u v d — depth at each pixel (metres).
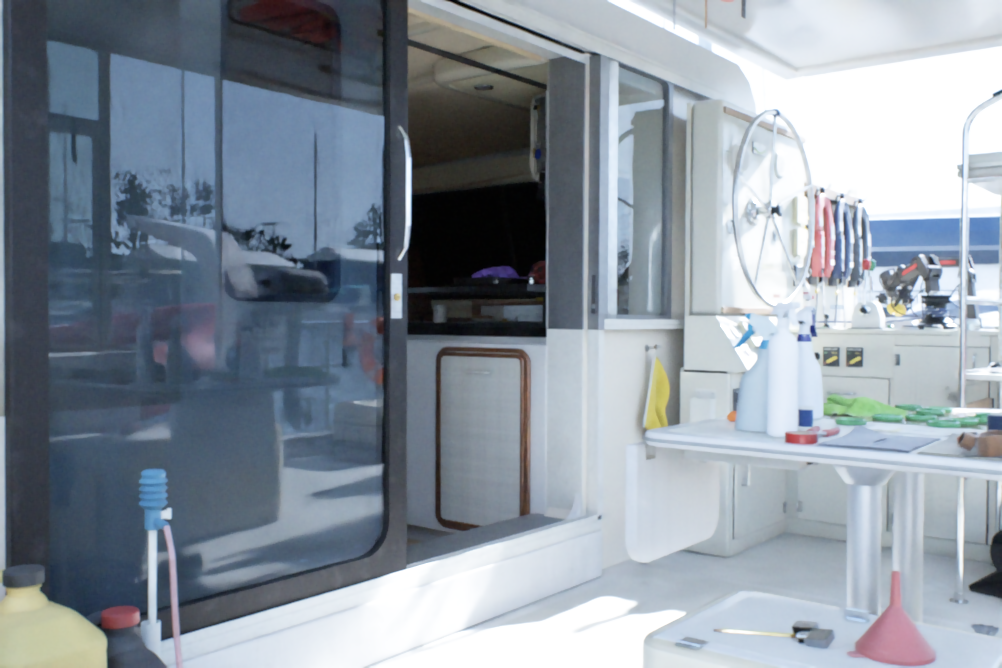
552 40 3.390
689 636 1.555
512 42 3.431
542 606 3.224
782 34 4.303
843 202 5.271
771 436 1.969
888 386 4.052
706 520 2.359
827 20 4.099
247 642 2.340
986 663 1.446
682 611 3.172
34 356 1.939
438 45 3.764
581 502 3.584
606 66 3.592
